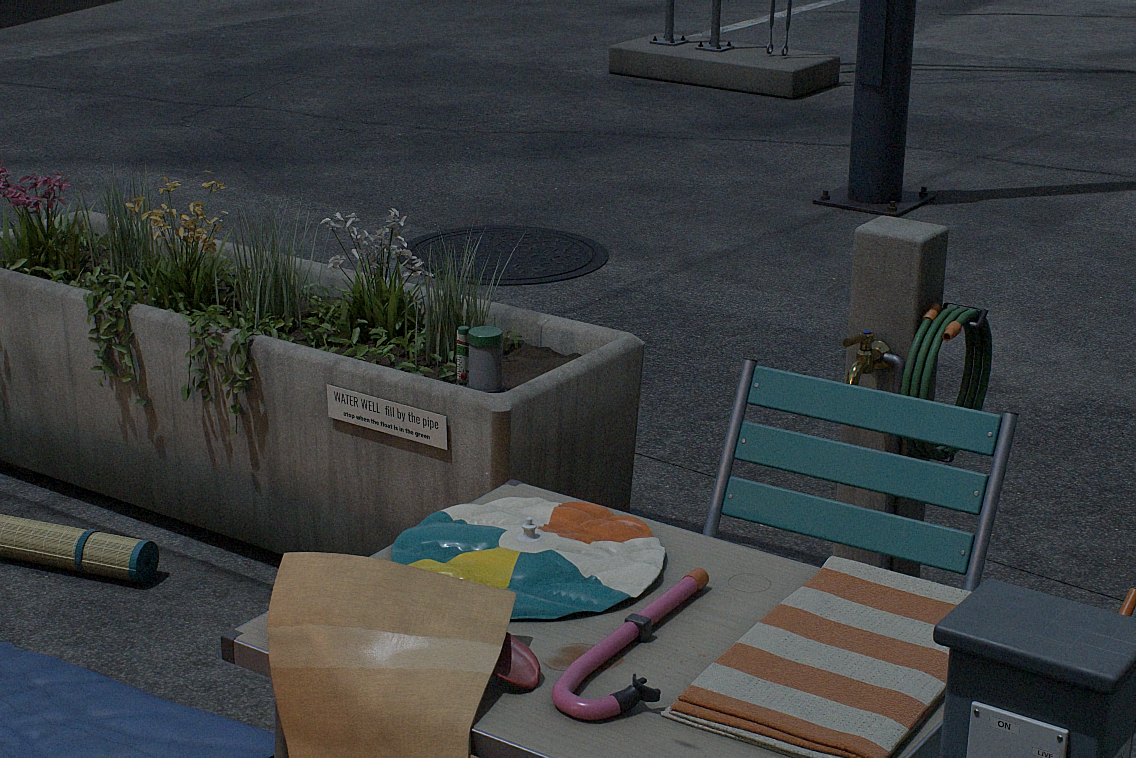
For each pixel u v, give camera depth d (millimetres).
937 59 9864
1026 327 5730
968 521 4382
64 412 4341
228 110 8461
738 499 2957
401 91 8905
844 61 9776
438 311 3945
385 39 10194
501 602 2280
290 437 3938
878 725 2098
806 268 6281
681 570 2507
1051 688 1682
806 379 2932
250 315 4101
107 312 4144
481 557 2484
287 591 2281
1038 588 4064
